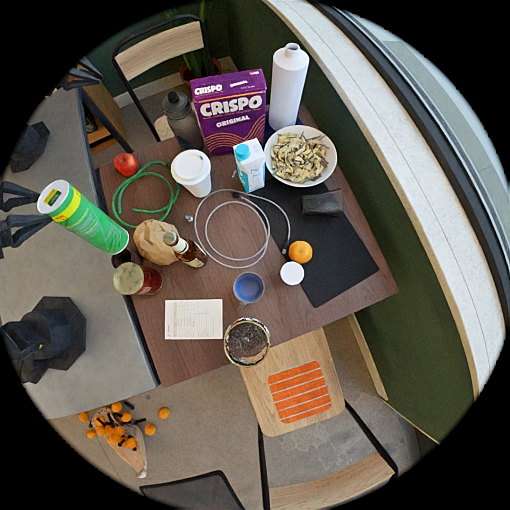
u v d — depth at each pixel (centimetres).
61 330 52.9
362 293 59.6
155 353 57.4
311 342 84.8
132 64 75.4
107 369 55.8
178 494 112.3
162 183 65.0
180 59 139.5
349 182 79.6
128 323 57.8
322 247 61.3
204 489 113.3
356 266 60.4
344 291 59.4
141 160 66.4
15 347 41.0
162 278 60.3
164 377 56.4
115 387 55.0
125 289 49.3
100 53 110.2
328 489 52.0
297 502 49.6
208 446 118.8
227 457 117.7
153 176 65.5
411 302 69.8
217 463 117.1
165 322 58.6
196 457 117.7
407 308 73.0
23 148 61.7
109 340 57.0
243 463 117.1
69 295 59.0
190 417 121.7
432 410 73.7
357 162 70.6
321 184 64.3
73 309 57.5
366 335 115.0
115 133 105.6
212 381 125.0
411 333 75.1
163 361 57.1
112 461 116.1
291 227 62.3
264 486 57.3
